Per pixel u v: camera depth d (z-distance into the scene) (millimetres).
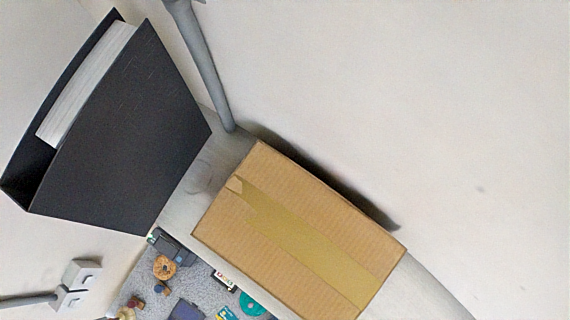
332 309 428
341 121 284
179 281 1133
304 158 458
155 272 1119
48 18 316
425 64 142
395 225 430
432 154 221
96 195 368
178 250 988
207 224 447
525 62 88
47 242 700
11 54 318
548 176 132
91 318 1233
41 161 320
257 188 426
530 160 136
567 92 80
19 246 622
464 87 134
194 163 536
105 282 1133
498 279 299
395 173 300
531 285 245
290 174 414
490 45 96
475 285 369
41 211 301
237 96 395
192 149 503
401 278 491
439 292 479
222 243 447
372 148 289
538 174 139
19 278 690
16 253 627
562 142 105
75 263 840
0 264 602
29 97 398
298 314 439
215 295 1113
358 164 347
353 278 416
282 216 424
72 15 341
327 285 425
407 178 289
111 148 333
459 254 338
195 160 535
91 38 247
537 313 272
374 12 131
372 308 509
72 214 350
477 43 101
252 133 509
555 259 183
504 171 166
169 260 1101
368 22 142
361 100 228
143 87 303
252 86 338
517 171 154
